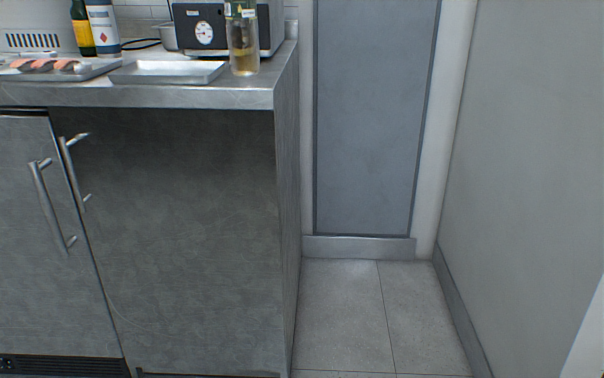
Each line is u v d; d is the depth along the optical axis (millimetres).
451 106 1474
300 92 1473
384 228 1707
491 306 1163
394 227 1702
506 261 1072
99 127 827
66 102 784
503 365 1080
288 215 1128
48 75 786
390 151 1544
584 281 752
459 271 1440
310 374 1272
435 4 1302
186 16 934
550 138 873
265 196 886
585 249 750
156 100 775
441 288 1631
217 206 903
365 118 1488
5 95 783
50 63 871
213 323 1073
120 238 956
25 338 1156
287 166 1073
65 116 819
